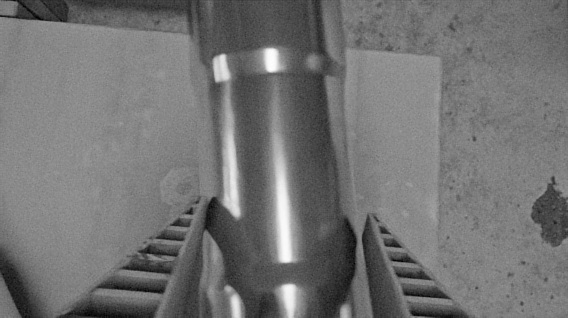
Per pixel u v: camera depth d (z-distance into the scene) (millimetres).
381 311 143
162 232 145
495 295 1094
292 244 159
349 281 163
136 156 275
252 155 164
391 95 288
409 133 284
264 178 162
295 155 165
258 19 170
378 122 285
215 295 163
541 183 1145
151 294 117
